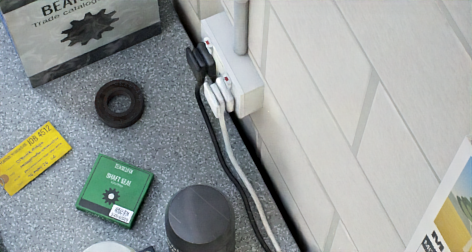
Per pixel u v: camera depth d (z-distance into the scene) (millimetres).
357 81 1059
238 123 1739
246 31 1401
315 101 1237
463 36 783
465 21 764
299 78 1261
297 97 1307
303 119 1325
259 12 1309
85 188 1627
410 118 955
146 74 1709
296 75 1268
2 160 1657
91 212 1617
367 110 1071
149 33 1714
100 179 1631
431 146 935
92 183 1629
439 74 850
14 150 1661
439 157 928
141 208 1632
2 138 1672
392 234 1169
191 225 1477
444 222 947
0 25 1739
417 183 1015
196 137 1672
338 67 1098
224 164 1649
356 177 1209
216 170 1653
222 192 1511
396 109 988
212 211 1484
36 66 1644
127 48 1724
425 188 999
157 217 1628
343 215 1340
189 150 1664
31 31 1550
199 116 1684
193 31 1769
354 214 1287
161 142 1669
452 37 797
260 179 1648
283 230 1620
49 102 1693
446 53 819
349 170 1224
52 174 1652
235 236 1617
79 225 1624
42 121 1682
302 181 1475
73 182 1647
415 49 875
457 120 855
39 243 1614
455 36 794
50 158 1655
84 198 1621
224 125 1572
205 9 1601
